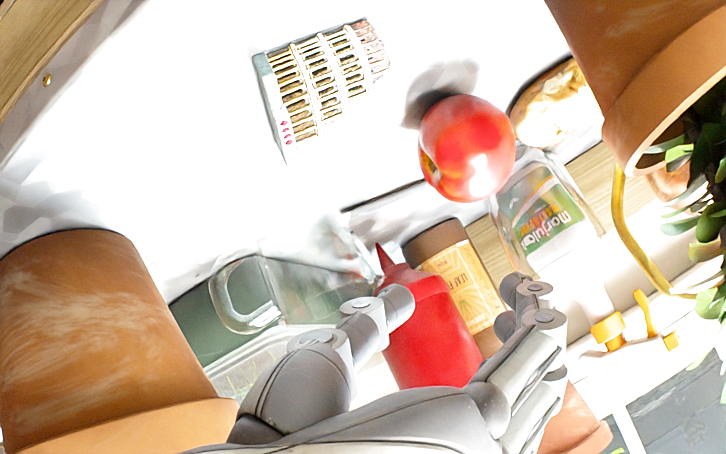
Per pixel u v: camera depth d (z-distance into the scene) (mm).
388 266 487
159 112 219
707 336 633
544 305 198
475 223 593
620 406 681
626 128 205
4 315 229
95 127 206
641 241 561
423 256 533
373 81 249
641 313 524
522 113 355
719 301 221
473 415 140
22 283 233
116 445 193
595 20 211
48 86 185
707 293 237
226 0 182
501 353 166
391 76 274
